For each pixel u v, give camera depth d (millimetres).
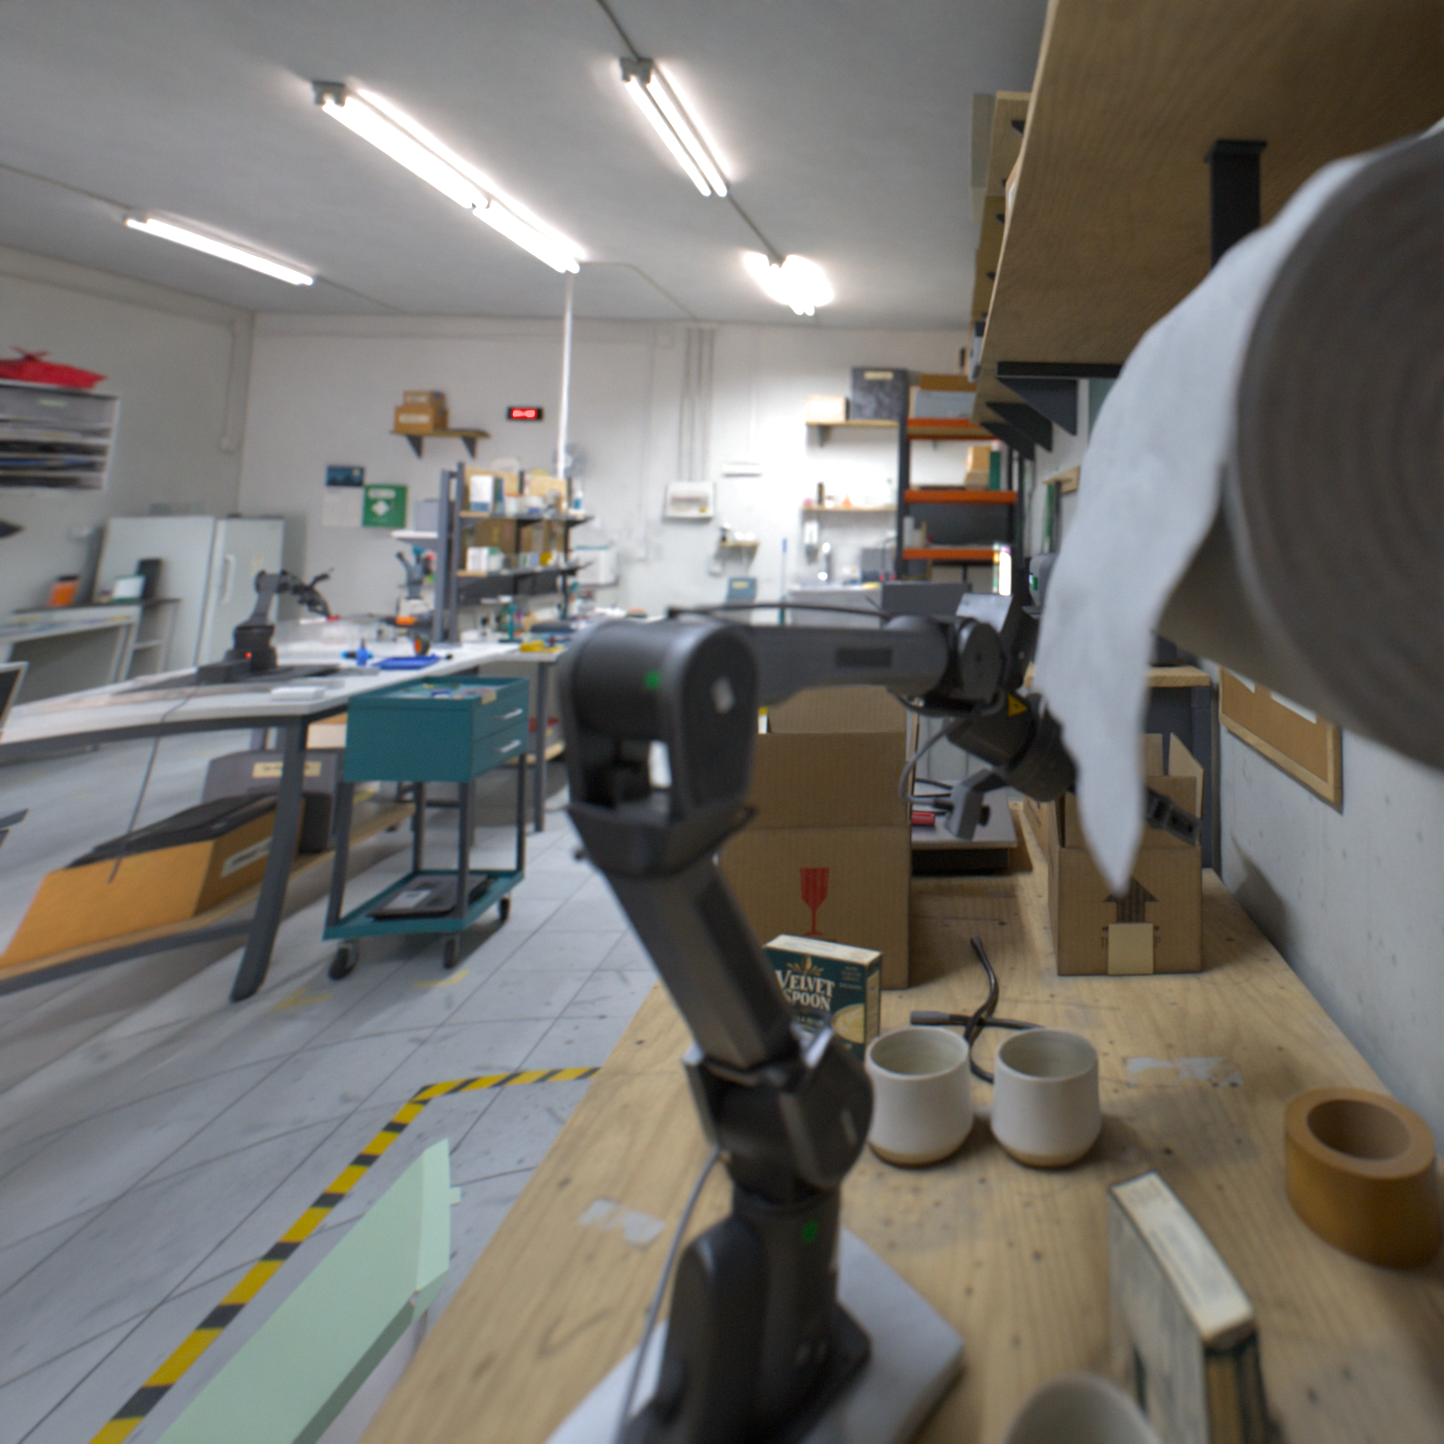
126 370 6481
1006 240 1016
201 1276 2021
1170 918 1052
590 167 4431
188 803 4730
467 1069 2395
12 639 5546
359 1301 1667
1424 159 354
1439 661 337
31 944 2939
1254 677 456
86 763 5730
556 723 4592
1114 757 397
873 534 7783
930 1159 712
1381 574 340
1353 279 348
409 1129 2214
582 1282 627
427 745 2948
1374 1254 631
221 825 3048
